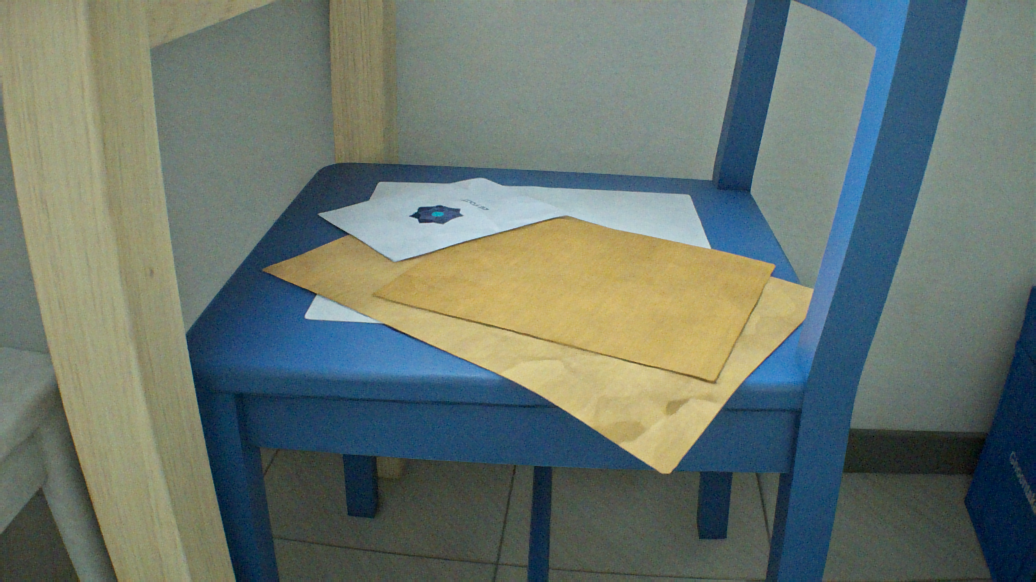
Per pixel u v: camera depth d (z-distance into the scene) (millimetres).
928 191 997
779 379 528
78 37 364
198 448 519
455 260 674
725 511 1028
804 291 641
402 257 675
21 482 494
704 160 1016
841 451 541
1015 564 891
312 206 786
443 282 638
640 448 487
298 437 569
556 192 829
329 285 631
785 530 572
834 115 974
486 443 562
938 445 1133
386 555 1014
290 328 575
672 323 587
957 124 957
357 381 528
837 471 548
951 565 981
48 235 411
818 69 953
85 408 456
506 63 992
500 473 1168
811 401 526
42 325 1230
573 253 691
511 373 529
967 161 975
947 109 951
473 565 1004
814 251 1048
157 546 497
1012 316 1053
